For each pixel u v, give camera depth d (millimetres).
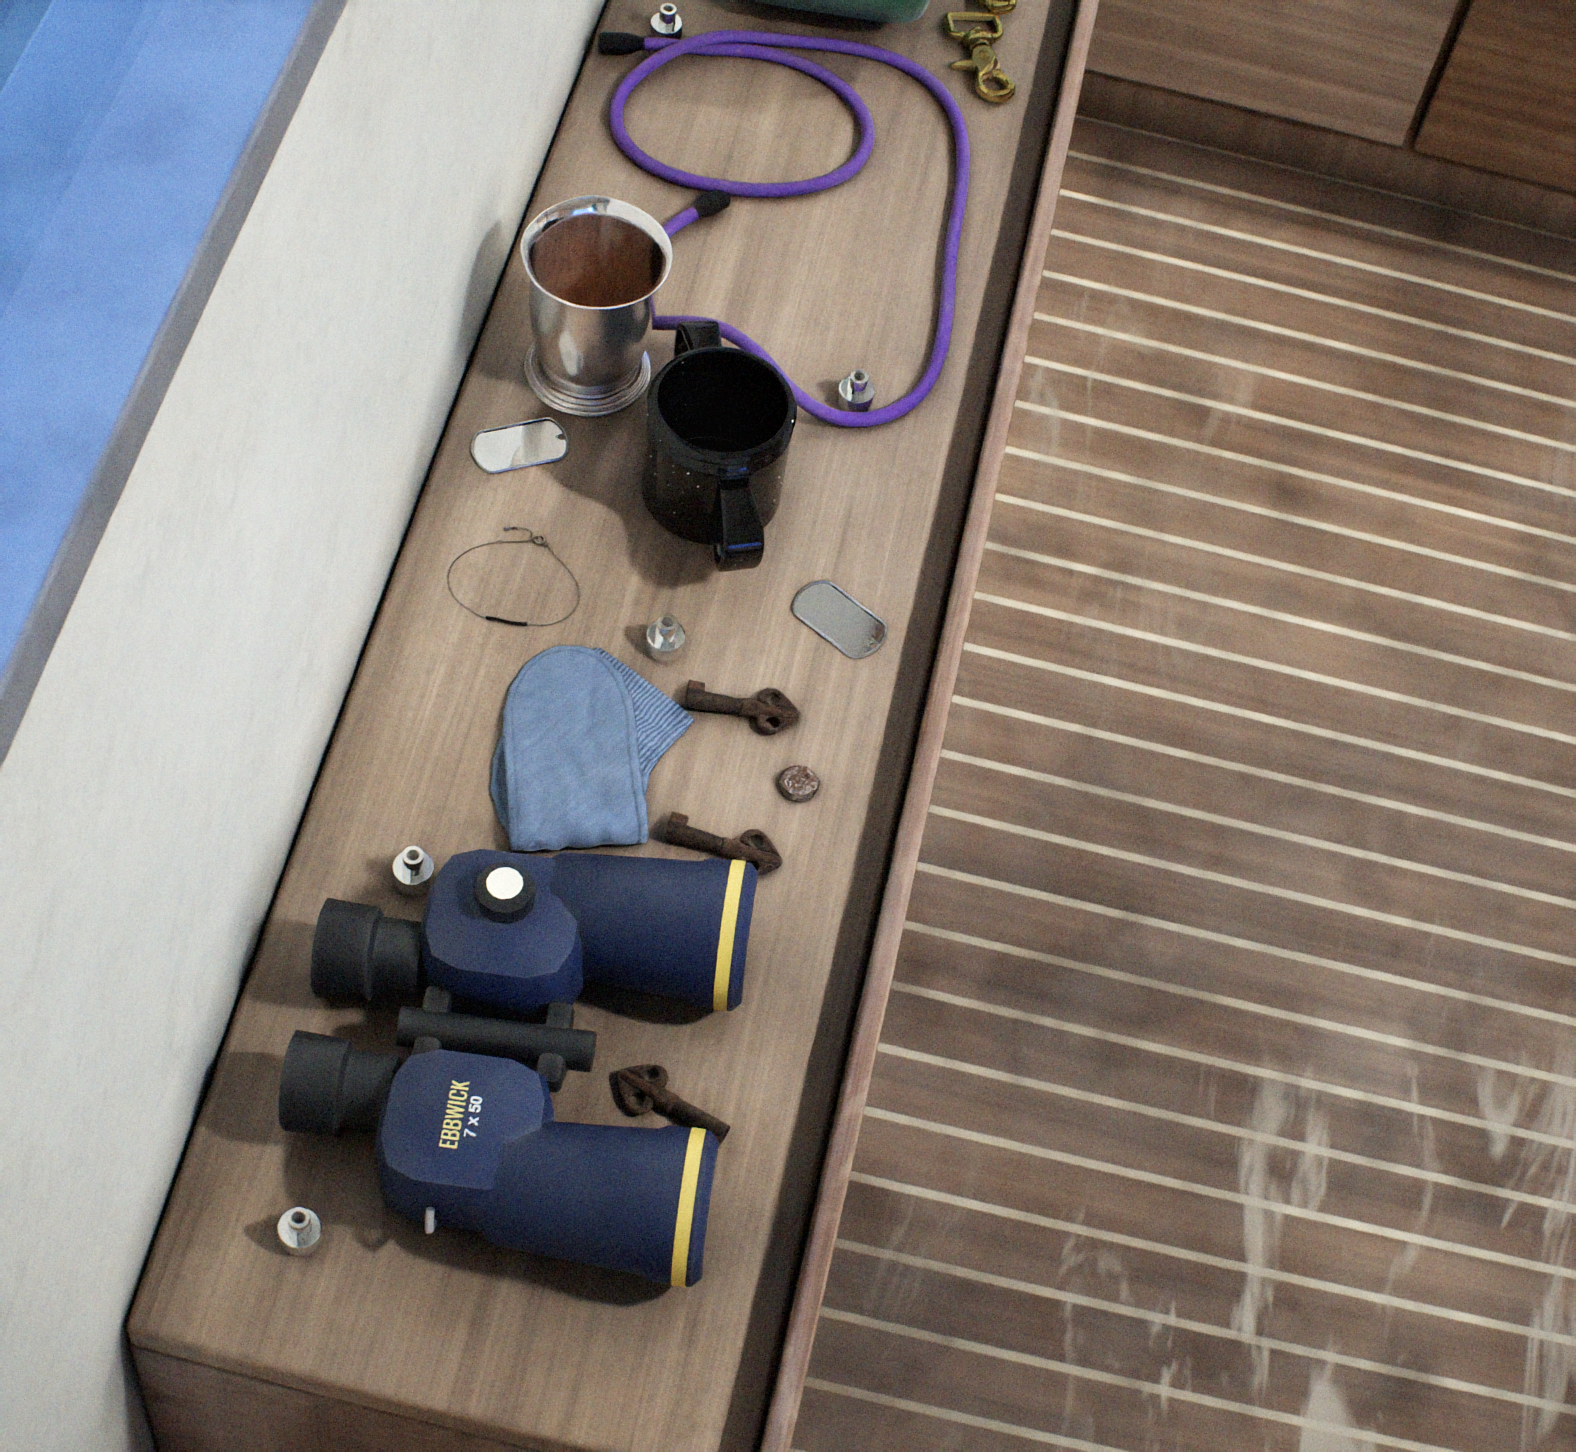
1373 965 2234
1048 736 2320
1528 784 2351
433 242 1268
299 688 1208
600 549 1379
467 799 1291
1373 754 2349
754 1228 1189
